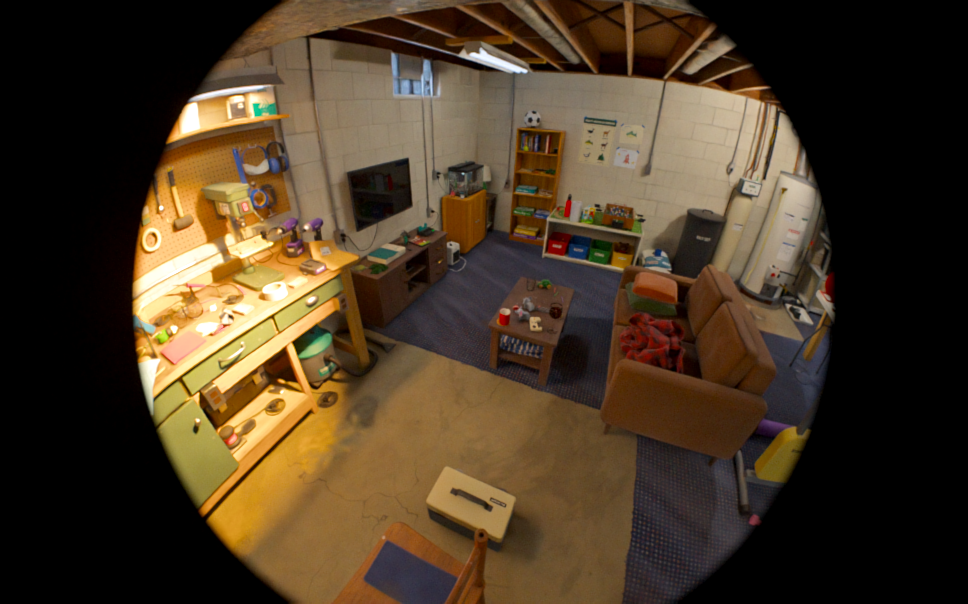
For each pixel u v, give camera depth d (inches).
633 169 151.27
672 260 163.64
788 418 77.55
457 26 79.16
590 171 160.37
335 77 81.82
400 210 120.54
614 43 111.00
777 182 116.01
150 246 49.31
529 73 149.20
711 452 63.38
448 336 107.43
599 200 165.41
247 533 51.74
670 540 54.55
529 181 175.41
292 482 62.69
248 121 57.01
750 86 92.00
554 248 161.86
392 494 62.72
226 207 55.49
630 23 54.24
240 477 61.72
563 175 166.98
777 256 119.85
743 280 137.71
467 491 57.16
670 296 86.73
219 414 63.12
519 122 162.98
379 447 71.90
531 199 179.86
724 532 54.02
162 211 49.43
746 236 142.02
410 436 74.89
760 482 60.36
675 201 149.67
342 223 99.66
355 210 98.71
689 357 75.89
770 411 80.55
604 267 154.33
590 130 150.88
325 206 91.62
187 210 55.57
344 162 94.00
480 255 165.10
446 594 35.40
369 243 114.20
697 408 59.86
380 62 95.42
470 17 83.60
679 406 61.31
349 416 78.74
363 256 112.67
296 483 62.62
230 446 58.37
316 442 71.64
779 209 114.56
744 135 122.88
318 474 64.96
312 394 83.94
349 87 87.42
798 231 110.99
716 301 76.26
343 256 76.66
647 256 152.71
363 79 91.29
